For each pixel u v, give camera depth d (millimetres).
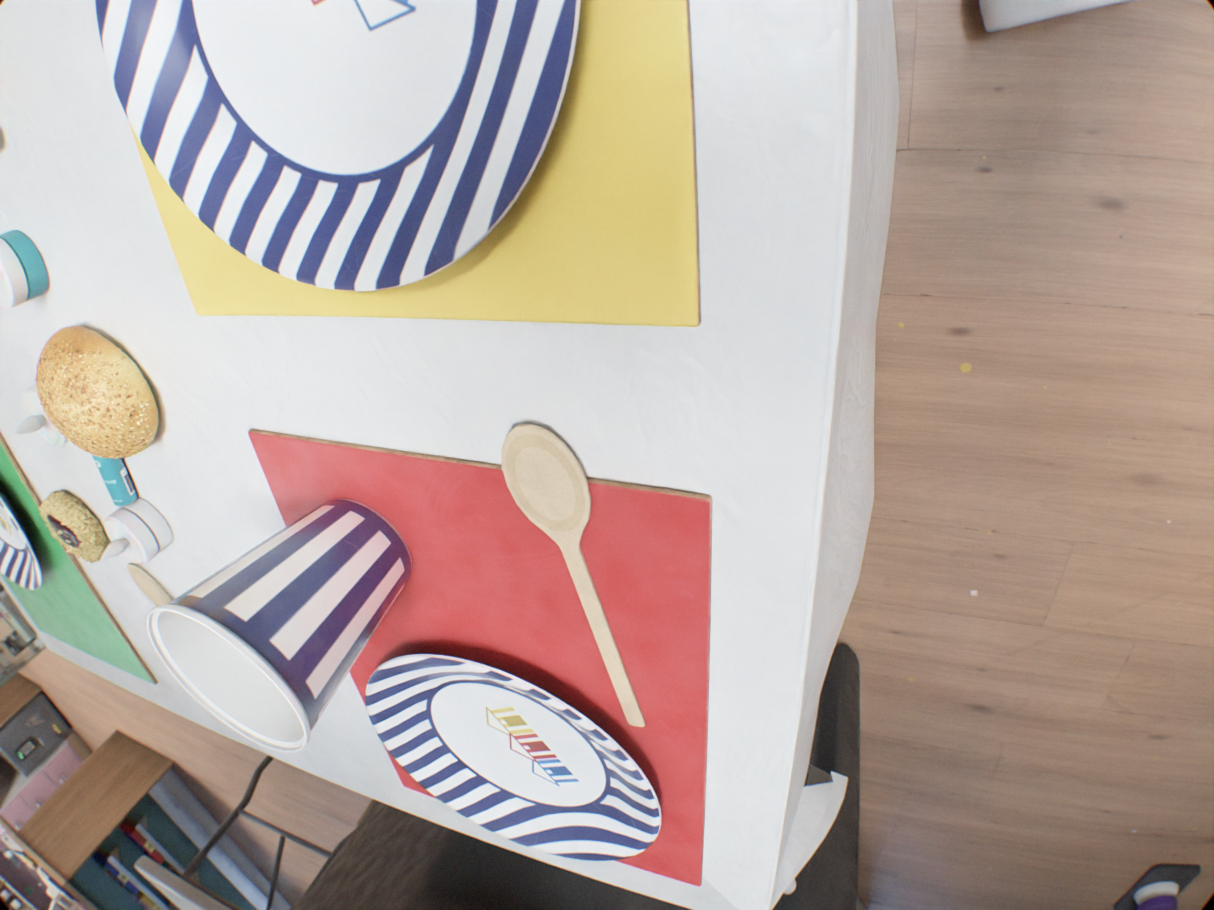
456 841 690
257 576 237
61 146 249
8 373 368
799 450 204
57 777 4159
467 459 258
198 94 203
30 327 330
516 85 160
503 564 278
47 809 3203
